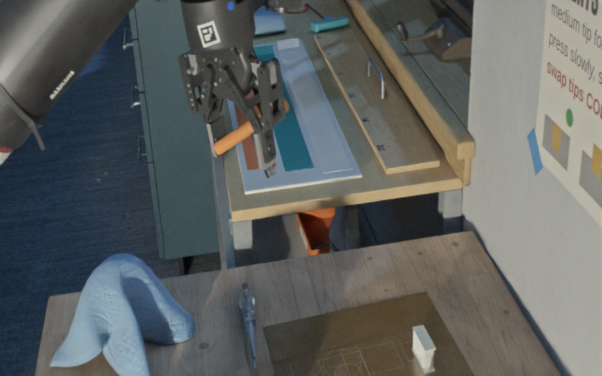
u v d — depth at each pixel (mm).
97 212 3114
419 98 1329
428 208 1443
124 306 977
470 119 1180
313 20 1862
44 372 997
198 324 1058
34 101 664
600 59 788
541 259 977
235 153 1335
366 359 983
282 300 1090
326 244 1873
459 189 1235
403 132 1343
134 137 3641
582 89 830
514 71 1003
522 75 980
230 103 1489
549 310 969
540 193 962
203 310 1082
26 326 2557
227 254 1883
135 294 1012
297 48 1702
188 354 1010
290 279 1129
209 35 810
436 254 1159
